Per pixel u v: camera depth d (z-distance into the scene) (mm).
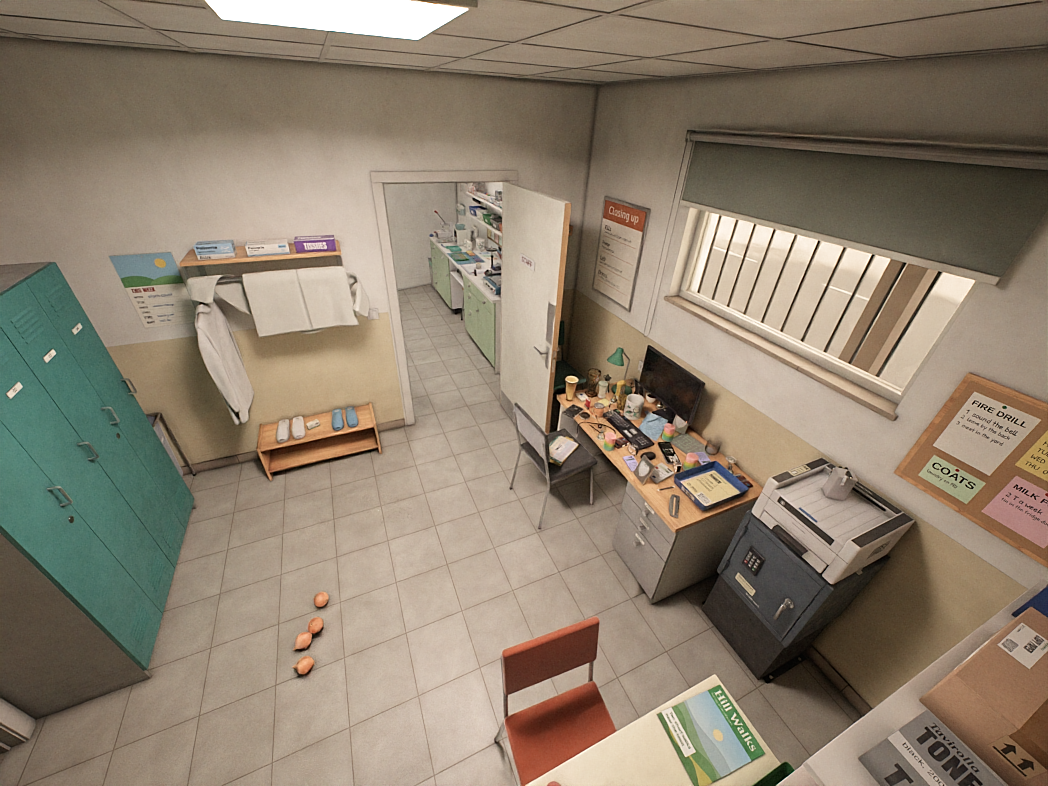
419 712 2033
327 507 3058
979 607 1583
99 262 2411
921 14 909
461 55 1844
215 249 2385
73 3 1154
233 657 2205
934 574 1696
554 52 1649
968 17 917
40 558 1589
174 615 2375
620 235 3092
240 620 2365
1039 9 839
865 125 1617
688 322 2657
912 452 1671
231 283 2530
